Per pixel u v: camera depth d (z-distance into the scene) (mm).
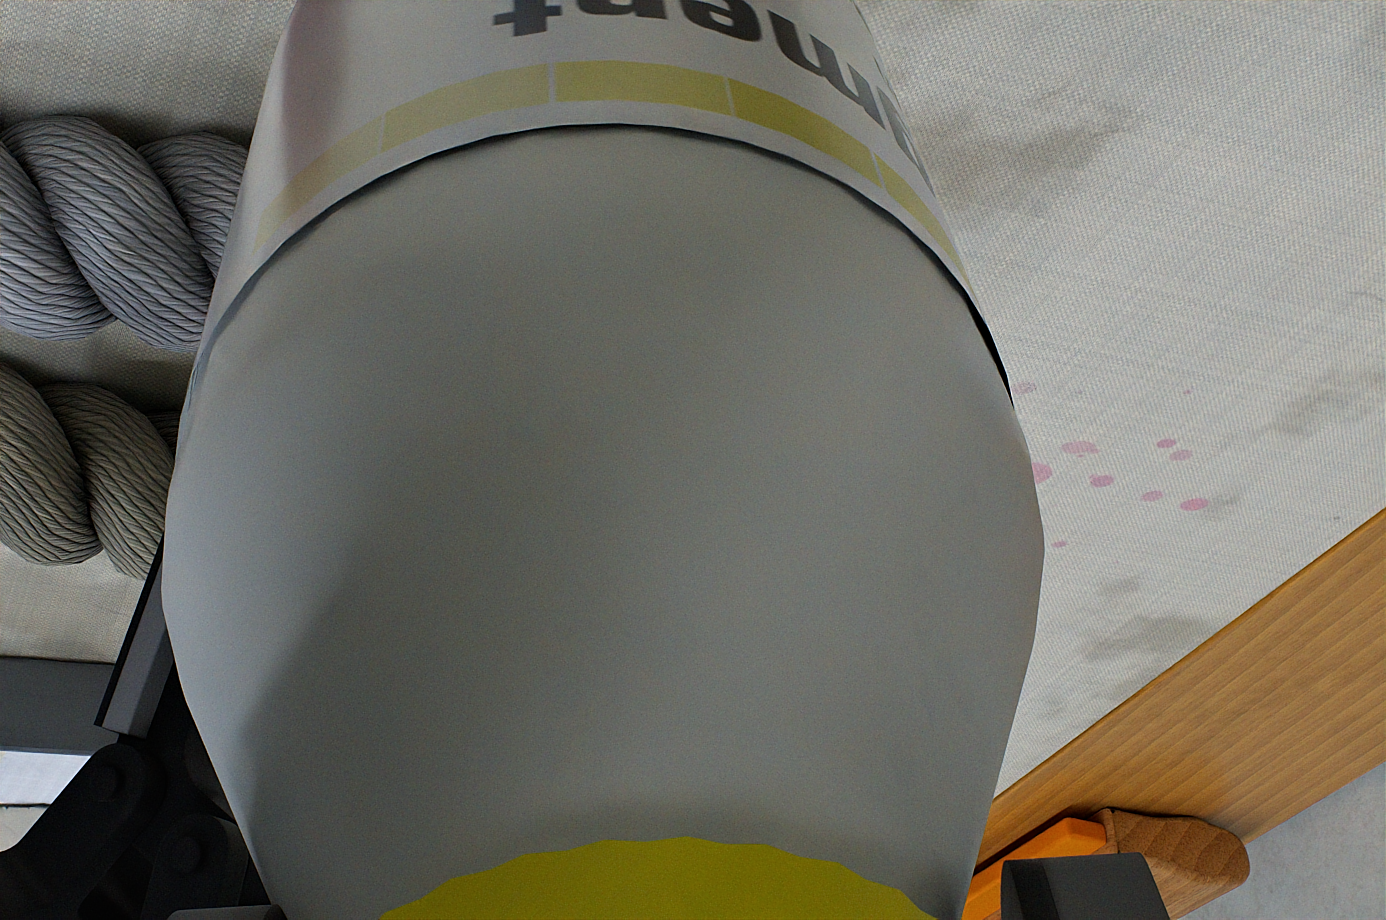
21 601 602
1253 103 464
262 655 95
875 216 111
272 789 93
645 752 83
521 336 95
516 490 90
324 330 100
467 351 95
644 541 88
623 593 87
